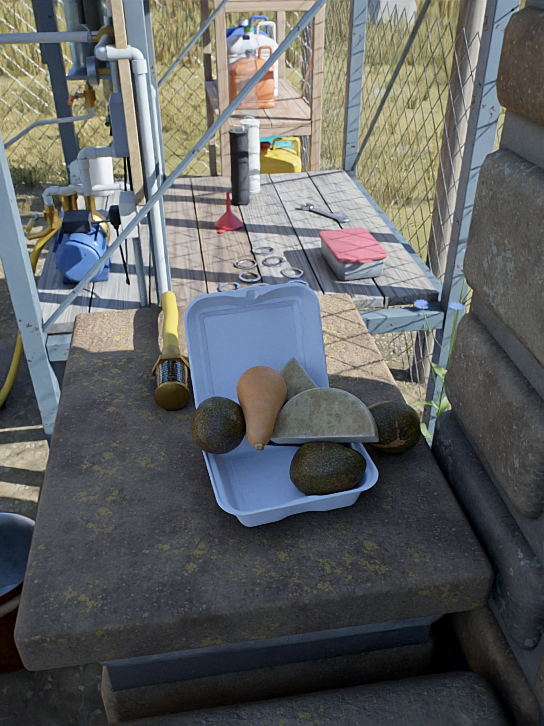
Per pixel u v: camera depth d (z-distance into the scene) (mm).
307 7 2488
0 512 1439
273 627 741
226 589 733
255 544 786
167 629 714
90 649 713
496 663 815
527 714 759
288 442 867
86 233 1713
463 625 908
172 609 712
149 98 1360
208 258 1906
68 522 816
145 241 2007
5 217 1390
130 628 704
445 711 754
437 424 939
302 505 811
